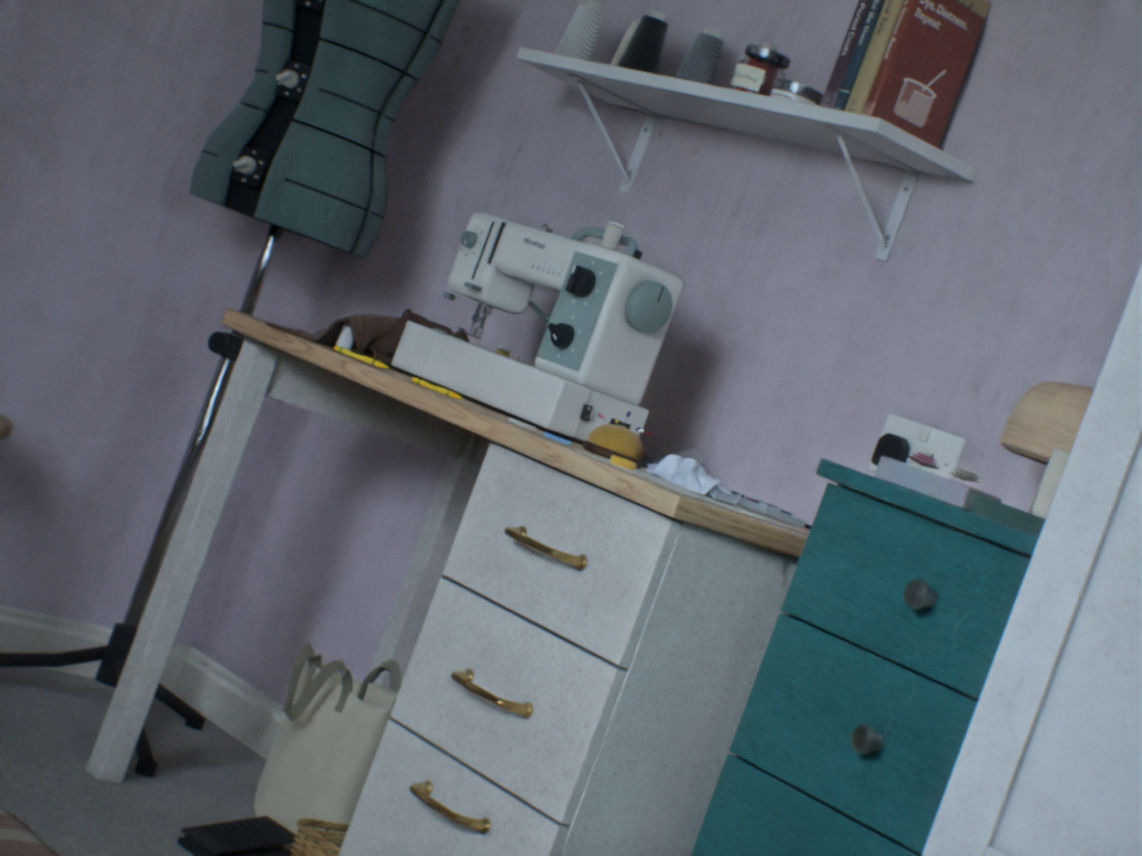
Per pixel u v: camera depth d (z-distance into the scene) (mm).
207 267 4198
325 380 3607
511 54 4118
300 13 3815
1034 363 3079
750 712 2754
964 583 2569
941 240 3256
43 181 3962
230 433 3509
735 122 3520
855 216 3391
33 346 4025
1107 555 2219
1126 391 2242
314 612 4120
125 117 4027
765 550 2827
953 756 2520
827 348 3363
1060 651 2224
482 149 4108
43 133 3941
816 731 2671
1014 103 3223
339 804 3523
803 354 3396
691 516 2708
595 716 2729
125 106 4022
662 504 2706
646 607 2728
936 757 2536
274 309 4307
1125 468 2220
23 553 4110
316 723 3569
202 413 3877
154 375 4185
